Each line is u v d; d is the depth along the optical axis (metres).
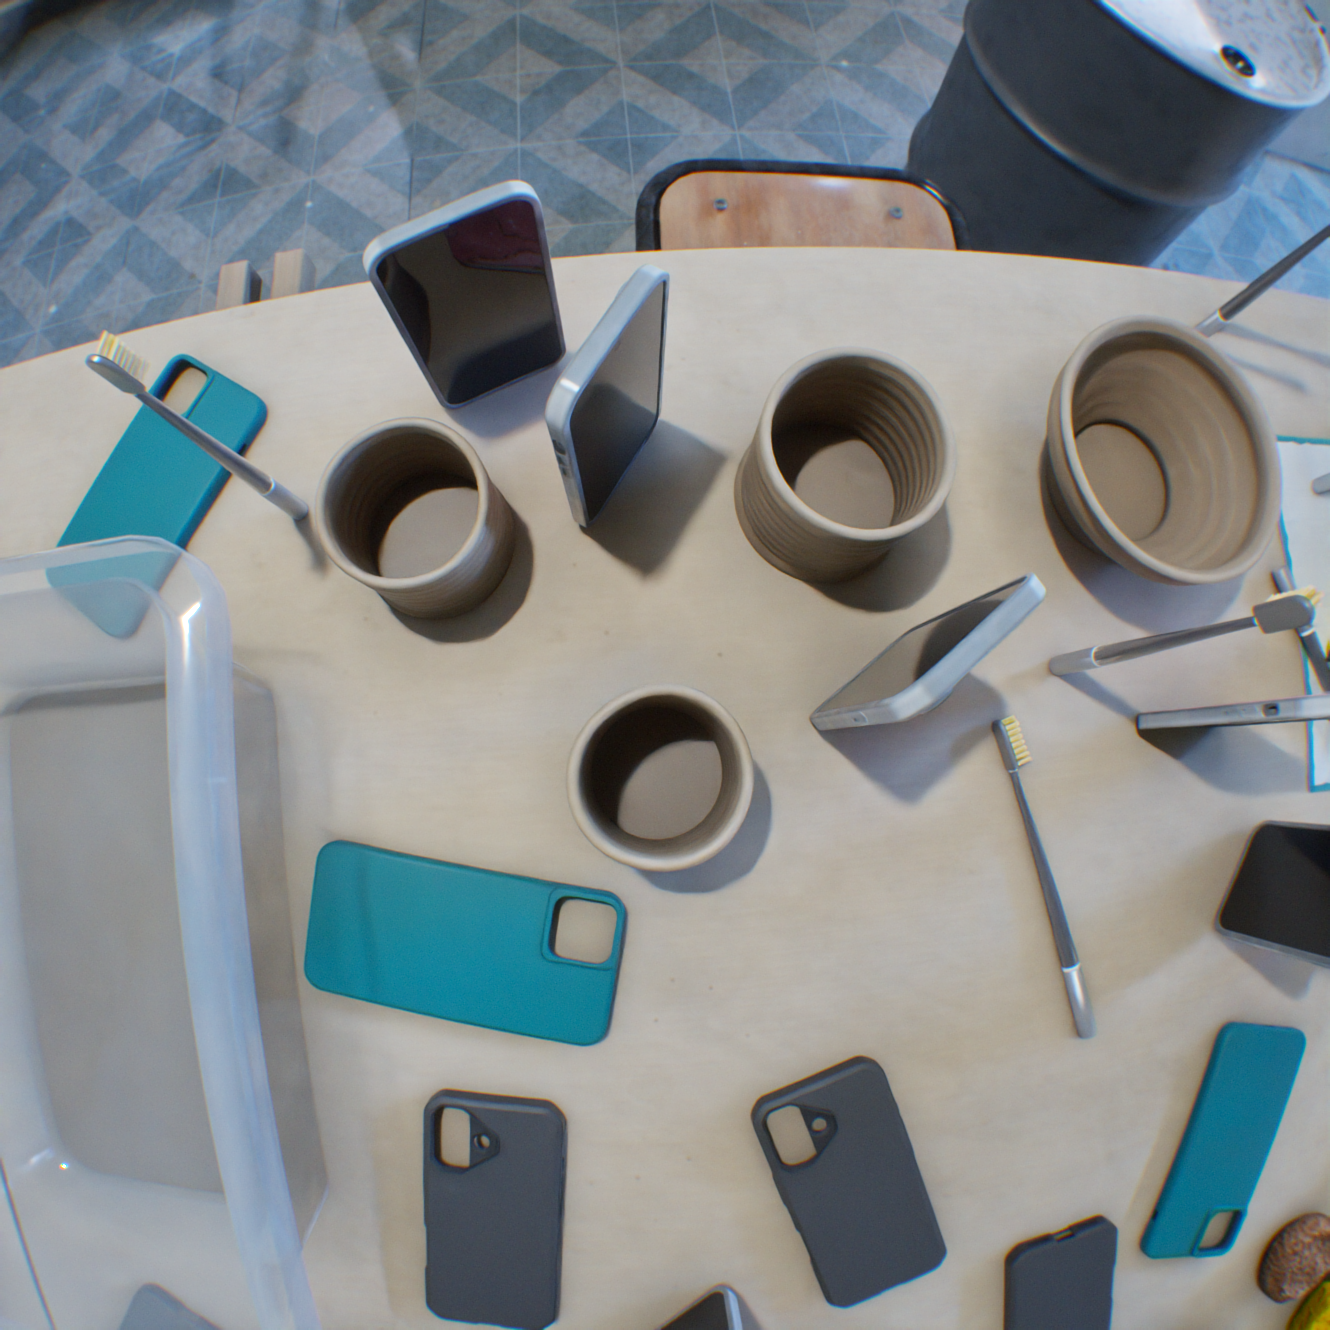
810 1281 0.369
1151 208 0.834
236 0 1.436
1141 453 0.411
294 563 0.413
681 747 0.395
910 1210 0.362
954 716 0.402
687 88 1.377
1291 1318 0.351
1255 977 0.383
